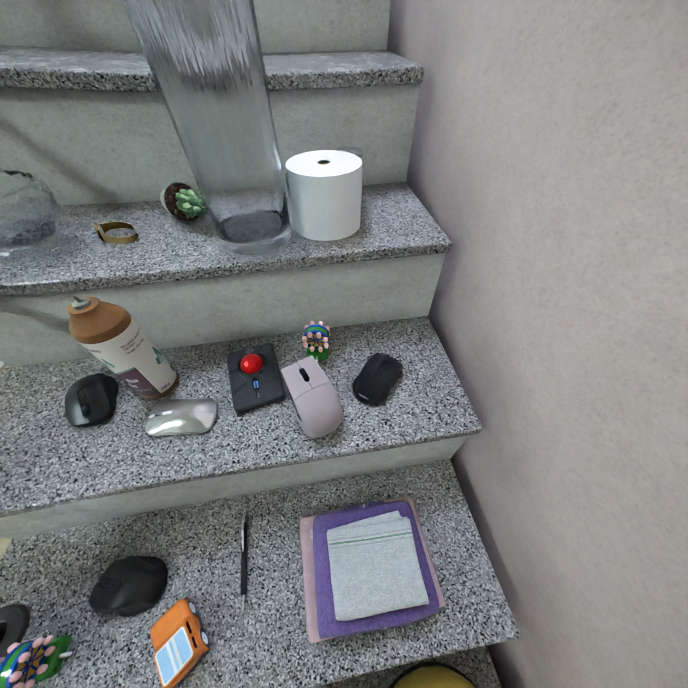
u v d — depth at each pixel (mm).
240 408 468
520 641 512
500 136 391
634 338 260
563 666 419
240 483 512
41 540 527
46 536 531
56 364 552
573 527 356
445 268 593
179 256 461
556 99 309
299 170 424
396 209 558
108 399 475
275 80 479
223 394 505
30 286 421
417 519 526
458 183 503
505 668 581
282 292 516
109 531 531
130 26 593
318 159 454
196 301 501
